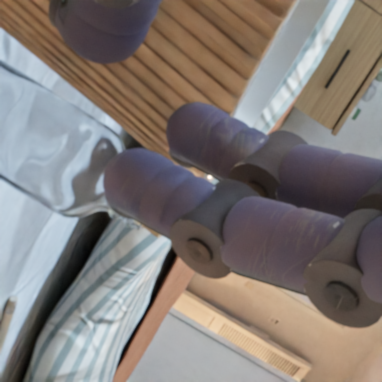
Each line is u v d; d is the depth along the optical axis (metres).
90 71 0.169
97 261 0.596
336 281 0.086
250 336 6.908
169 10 0.152
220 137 0.106
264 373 3.963
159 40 0.154
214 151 0.106
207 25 0.150
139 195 0.096
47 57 0.179
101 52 0.092
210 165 0.107
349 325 0.090
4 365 0.659
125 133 0.578
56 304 0.723
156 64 0.158
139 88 0.164
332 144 3.082
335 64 2.394
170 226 0.096
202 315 6.892
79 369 0.684
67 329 0.629
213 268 0.097
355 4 2.265
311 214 0.091
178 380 3.620
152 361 3.617
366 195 0.095
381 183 0.096
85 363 0.685
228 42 0.150
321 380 7.392
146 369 3.563
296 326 7.032
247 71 0.153
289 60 0.244
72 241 0.626
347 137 3.047
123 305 0.675
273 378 3.973
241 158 0.105
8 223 0.433
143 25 0.091
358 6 2.266
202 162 0.108
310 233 0.088
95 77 0.170
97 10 0.087
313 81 2.446
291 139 0.108
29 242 0.501
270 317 7.012
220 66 0.153
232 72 0.153
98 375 0.727
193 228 0.093
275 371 4.065
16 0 0.166
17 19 0.170
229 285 6.917
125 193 0.097
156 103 0.165
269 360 7.040
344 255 0.084
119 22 0.088
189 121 0.106
